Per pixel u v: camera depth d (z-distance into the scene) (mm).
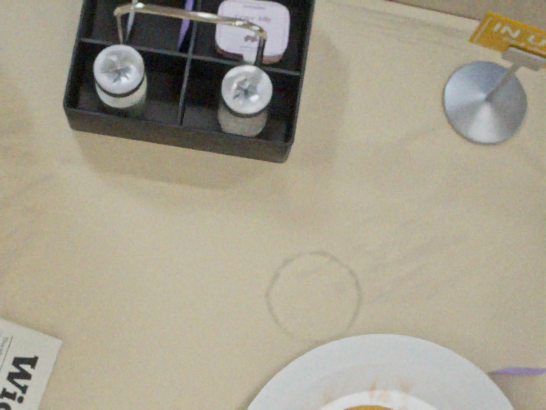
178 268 916
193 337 910
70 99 894
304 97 935
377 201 926
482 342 913
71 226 919
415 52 941
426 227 924
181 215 922
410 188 927
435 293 917
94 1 931
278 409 887
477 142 930
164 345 909
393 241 922
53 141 927
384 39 942
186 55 885
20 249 916
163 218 921
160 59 899
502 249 923
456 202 927
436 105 936
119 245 918
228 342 910
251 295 915
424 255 921
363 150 931
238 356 909
